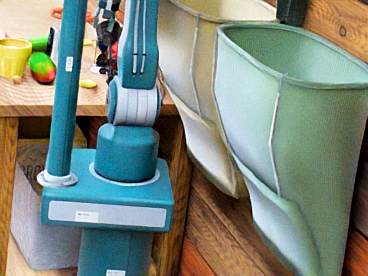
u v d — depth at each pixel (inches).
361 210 77.59
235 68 78.16
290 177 73.94
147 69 84.90
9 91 103.31
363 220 77.28
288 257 81.13
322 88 70.82
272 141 73.60
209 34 86.75
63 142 83.24
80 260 89.19
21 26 128.28
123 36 86.04
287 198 75.68
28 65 112.80
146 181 87.32
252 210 96.19
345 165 74.49
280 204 76.81
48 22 131.87
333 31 82.36
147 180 87.69
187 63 89.42
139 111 85.30
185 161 109.98
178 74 91.77
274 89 72.50
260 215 85.15
